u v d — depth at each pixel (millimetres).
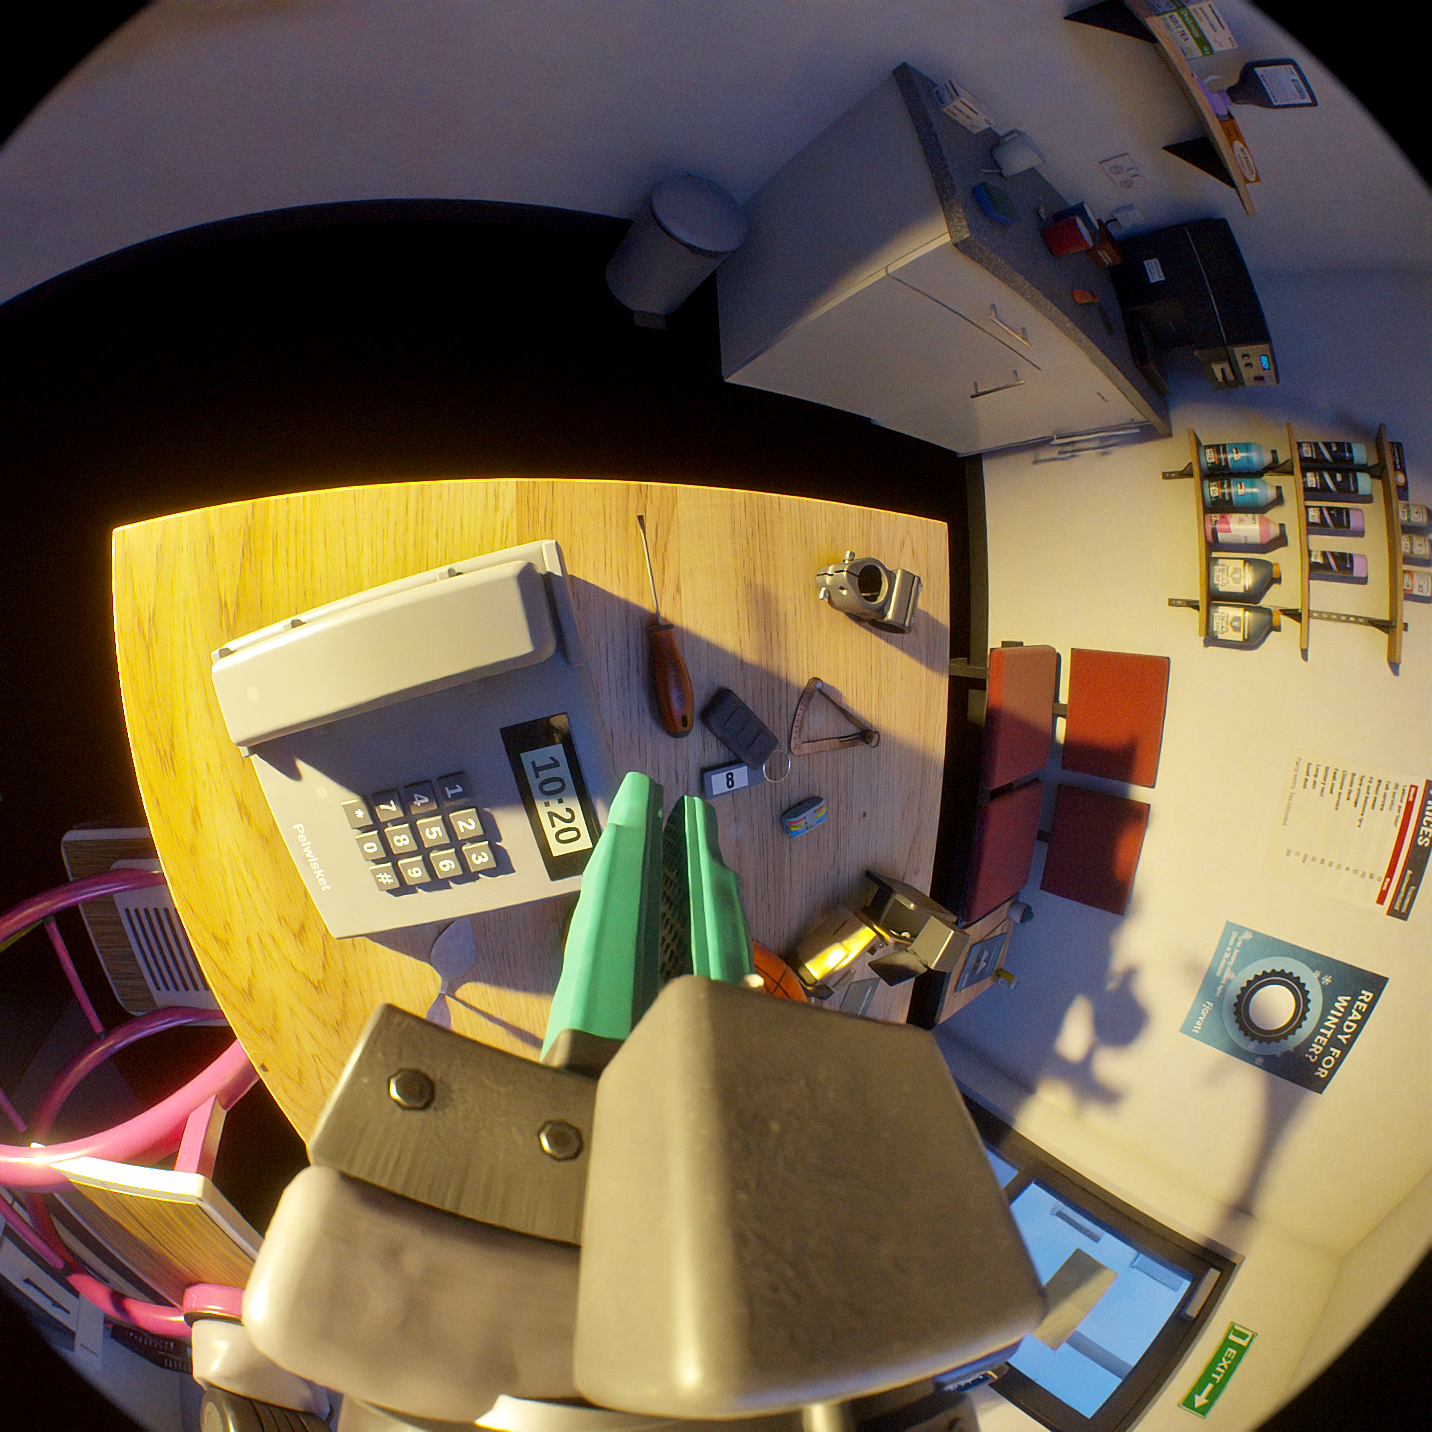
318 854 241
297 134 393
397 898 256
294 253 706
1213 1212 721
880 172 602
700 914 103
